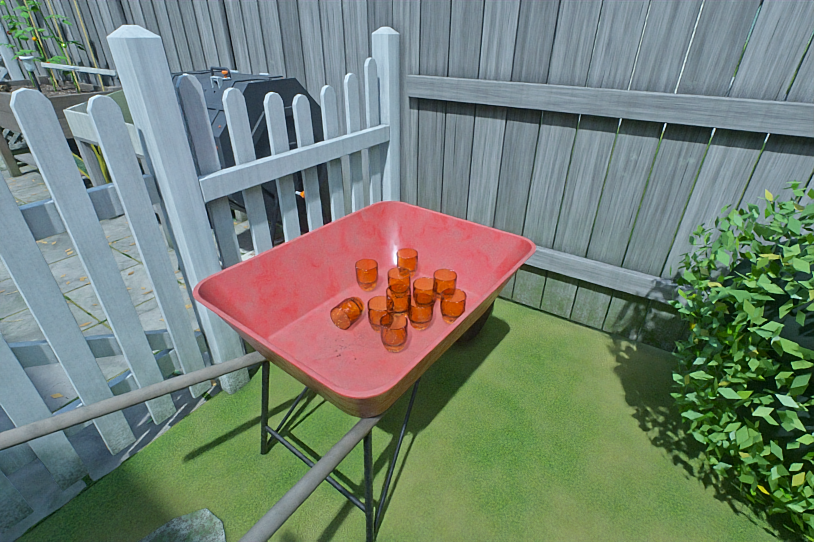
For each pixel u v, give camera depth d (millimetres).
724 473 1123
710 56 1266
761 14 1170
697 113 1311
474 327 1784
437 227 1433
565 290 1868
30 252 950
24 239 934
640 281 1630
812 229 1187
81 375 1119
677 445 1375
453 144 1867
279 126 1431
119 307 1152
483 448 1360
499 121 1708
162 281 1235
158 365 1323
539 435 1405
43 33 3575
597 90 1435
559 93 1505
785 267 982
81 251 1036
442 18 1659
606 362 1714
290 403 1518
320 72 2111
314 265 1295
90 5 3001
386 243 1522
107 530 1132
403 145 2017
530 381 1619
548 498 1217
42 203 960
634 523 1157
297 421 1449
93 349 1144
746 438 998
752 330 900
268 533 678
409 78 1806
